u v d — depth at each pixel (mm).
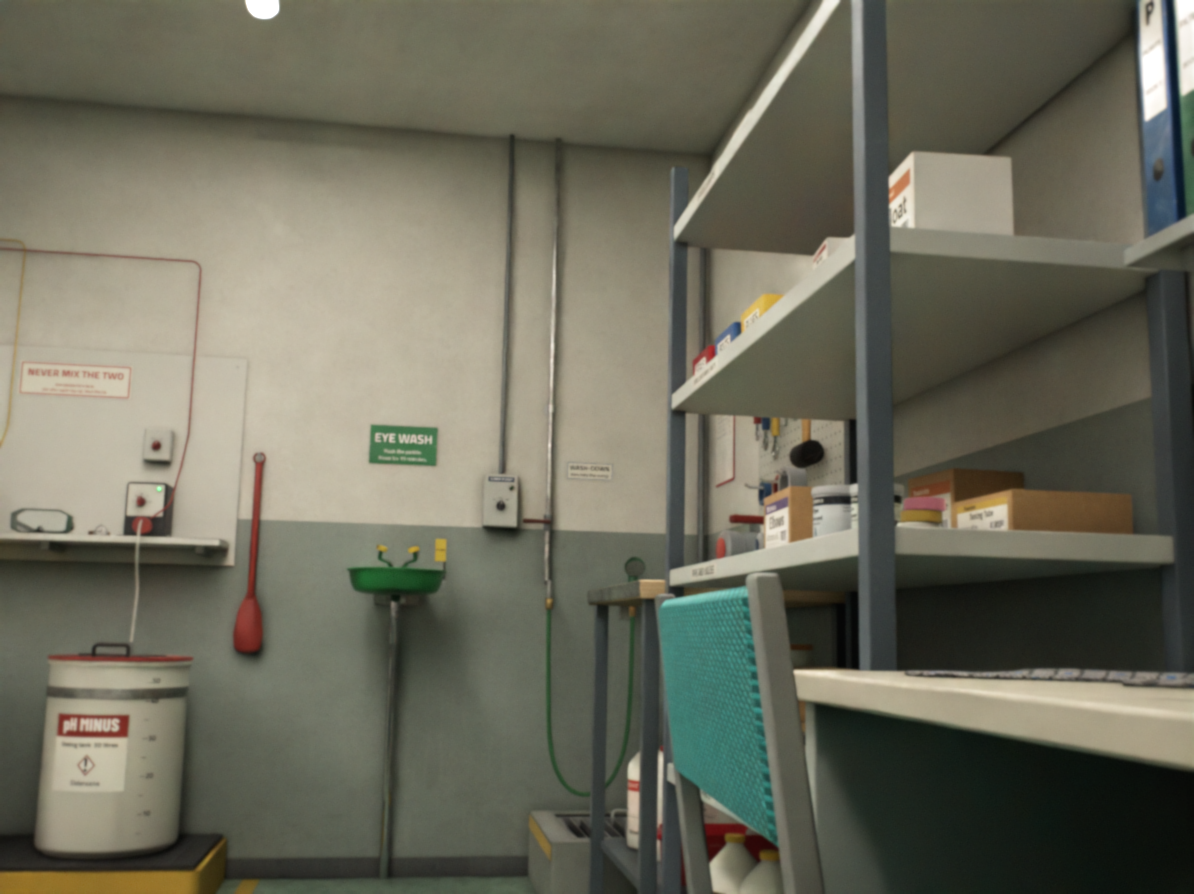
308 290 3918
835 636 2640
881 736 1214
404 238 3996
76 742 3166
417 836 3724
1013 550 1459
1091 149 1799
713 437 4001
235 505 3772
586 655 3890
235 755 3673
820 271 1650
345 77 3676
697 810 1047
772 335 1916
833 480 2793
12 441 3693
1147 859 1240
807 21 3195
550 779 3814
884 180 1499
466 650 3831
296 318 3899
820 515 1807
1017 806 1226
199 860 3188
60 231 3819
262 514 3791
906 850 1201
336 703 3743
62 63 3624
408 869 3699
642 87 3701
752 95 3708
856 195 1516
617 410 4027
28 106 3860
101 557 3685
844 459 2648
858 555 1455
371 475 3863
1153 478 1612
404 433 3897
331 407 3875
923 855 1203
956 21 1669
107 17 3343
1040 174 1945
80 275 3809
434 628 3825
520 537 3912
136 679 3221
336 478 3844
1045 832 1227
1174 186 1255
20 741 3581
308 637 3758
